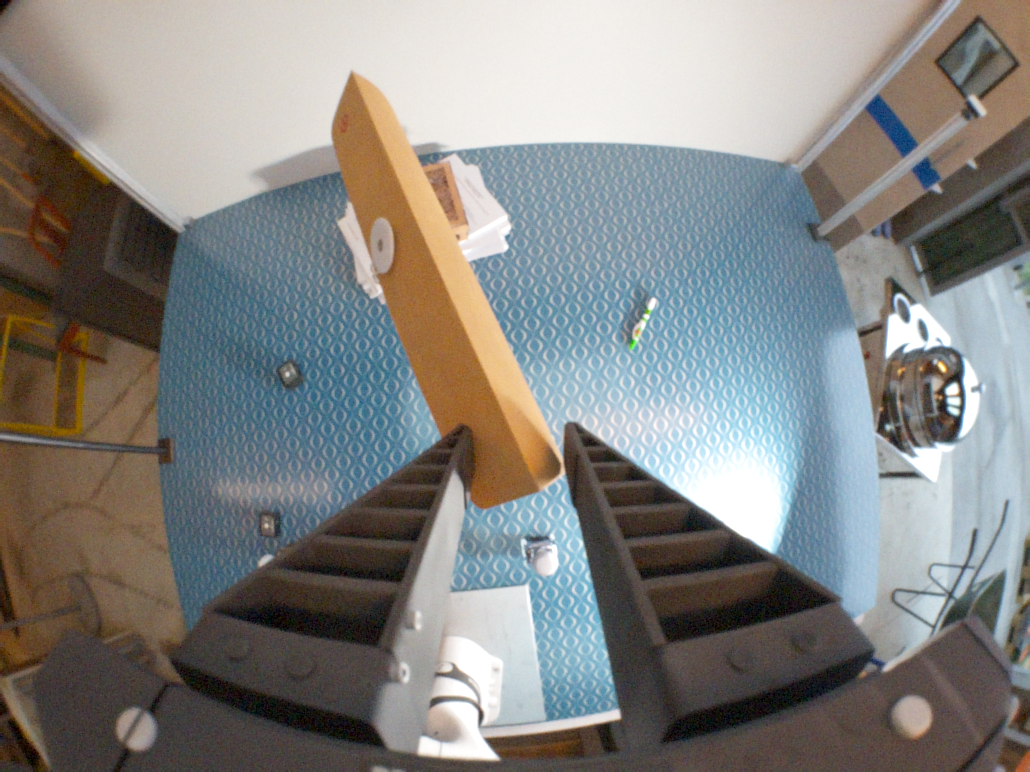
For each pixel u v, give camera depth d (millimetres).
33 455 1426
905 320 1310
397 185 145
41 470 1422
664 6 445
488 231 773
